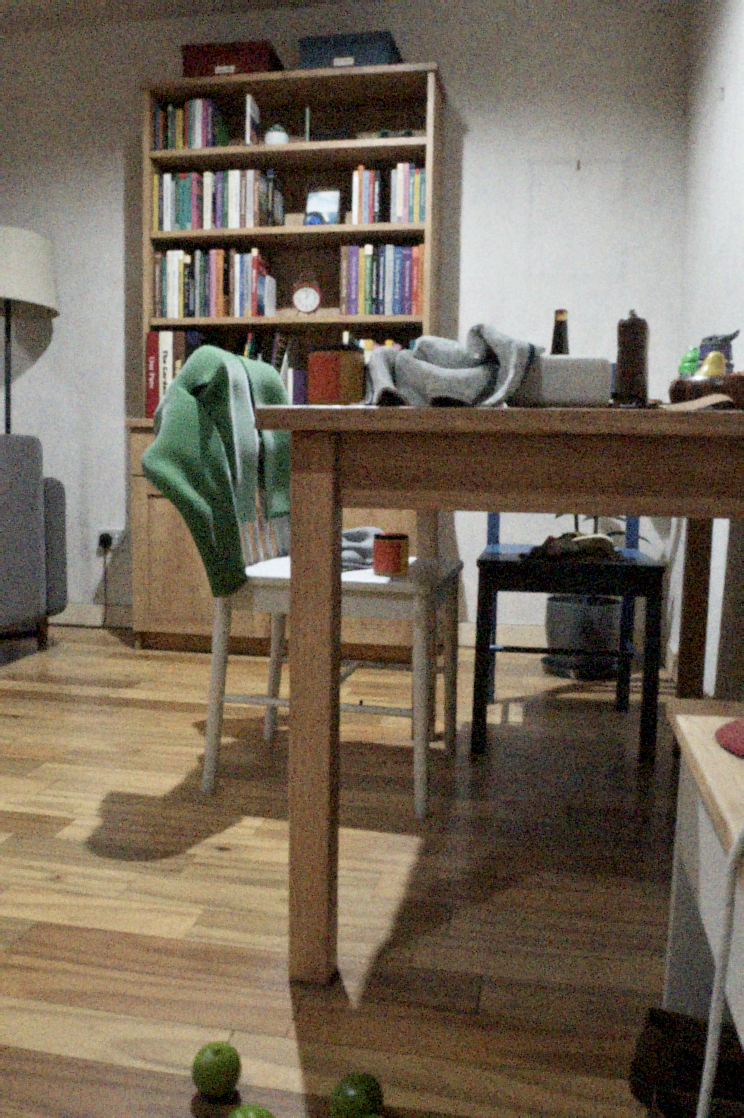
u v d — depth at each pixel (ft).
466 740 7.353
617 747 7.222
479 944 4.227
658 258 10.191
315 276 10.815
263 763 6.710
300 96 10.249
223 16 10.763
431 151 9.600
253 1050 3.419
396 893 4.723
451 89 10.390
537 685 9.197
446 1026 3.594
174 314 10.432
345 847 5.279
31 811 5.692
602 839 5.441
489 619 6.948
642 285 10.255
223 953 4.105
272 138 10.141
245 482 6.097
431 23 10.346
